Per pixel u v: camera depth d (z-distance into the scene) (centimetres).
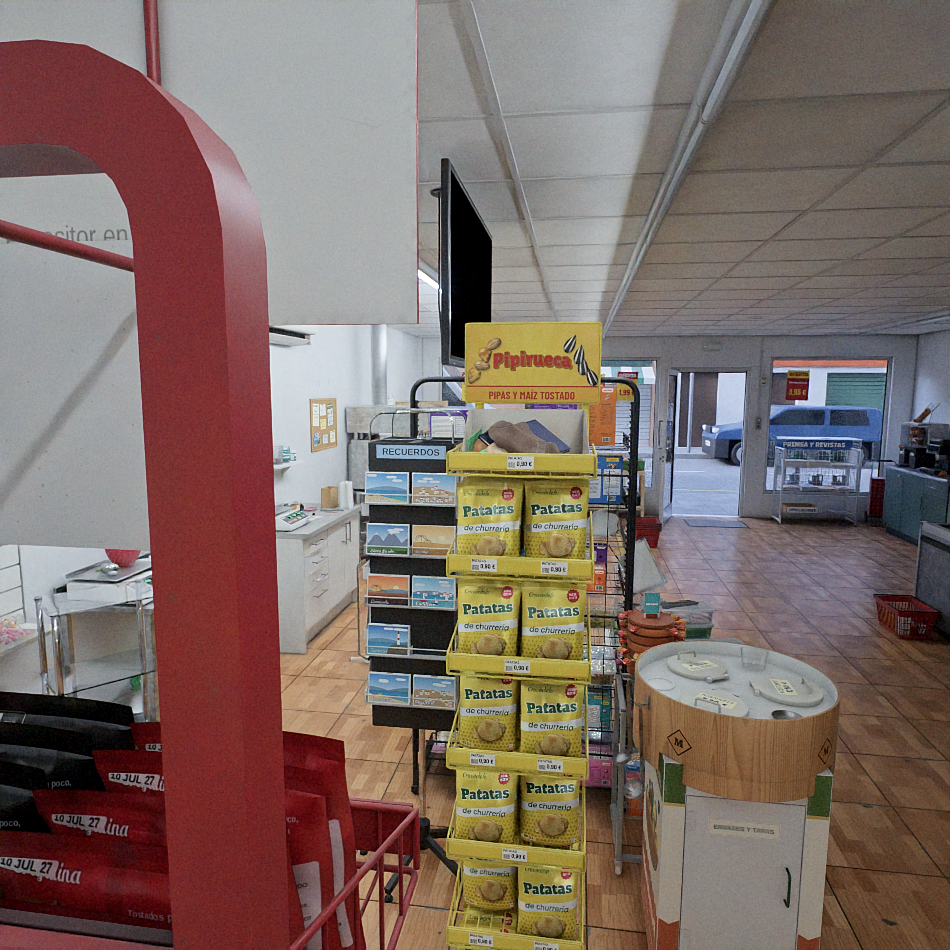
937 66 162.7
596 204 285.4
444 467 230.5
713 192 267.1
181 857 19.0
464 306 254.0
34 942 20.8
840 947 226.1
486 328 178.8
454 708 238.4
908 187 259.5
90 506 45.7
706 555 761.3
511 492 156.1
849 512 966.6
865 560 742.2
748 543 821.9
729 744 188.5
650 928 220.6
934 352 881.8
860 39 150.4
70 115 16.7
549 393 178.5
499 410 177.2
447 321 225.1
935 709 395.5
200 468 17.4
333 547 522.8
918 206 285.4
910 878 258.2
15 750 39.4
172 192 16.6
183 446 17.4
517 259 407.3
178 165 16.5
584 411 171.3
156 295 17.0
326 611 511.2
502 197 275.3
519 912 167.5
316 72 40.0
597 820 292.1
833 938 229.8
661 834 201.3
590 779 299.8
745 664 235.2
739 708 198.7
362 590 623.1
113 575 310.7
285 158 41.0
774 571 695.4
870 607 581.2
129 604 306.9
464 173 244.8
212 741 18.4
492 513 155.2
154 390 17.3
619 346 984.3
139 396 44.1
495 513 155.2
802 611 569.8
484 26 145.8
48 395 45.1
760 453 974.3
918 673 445.8
